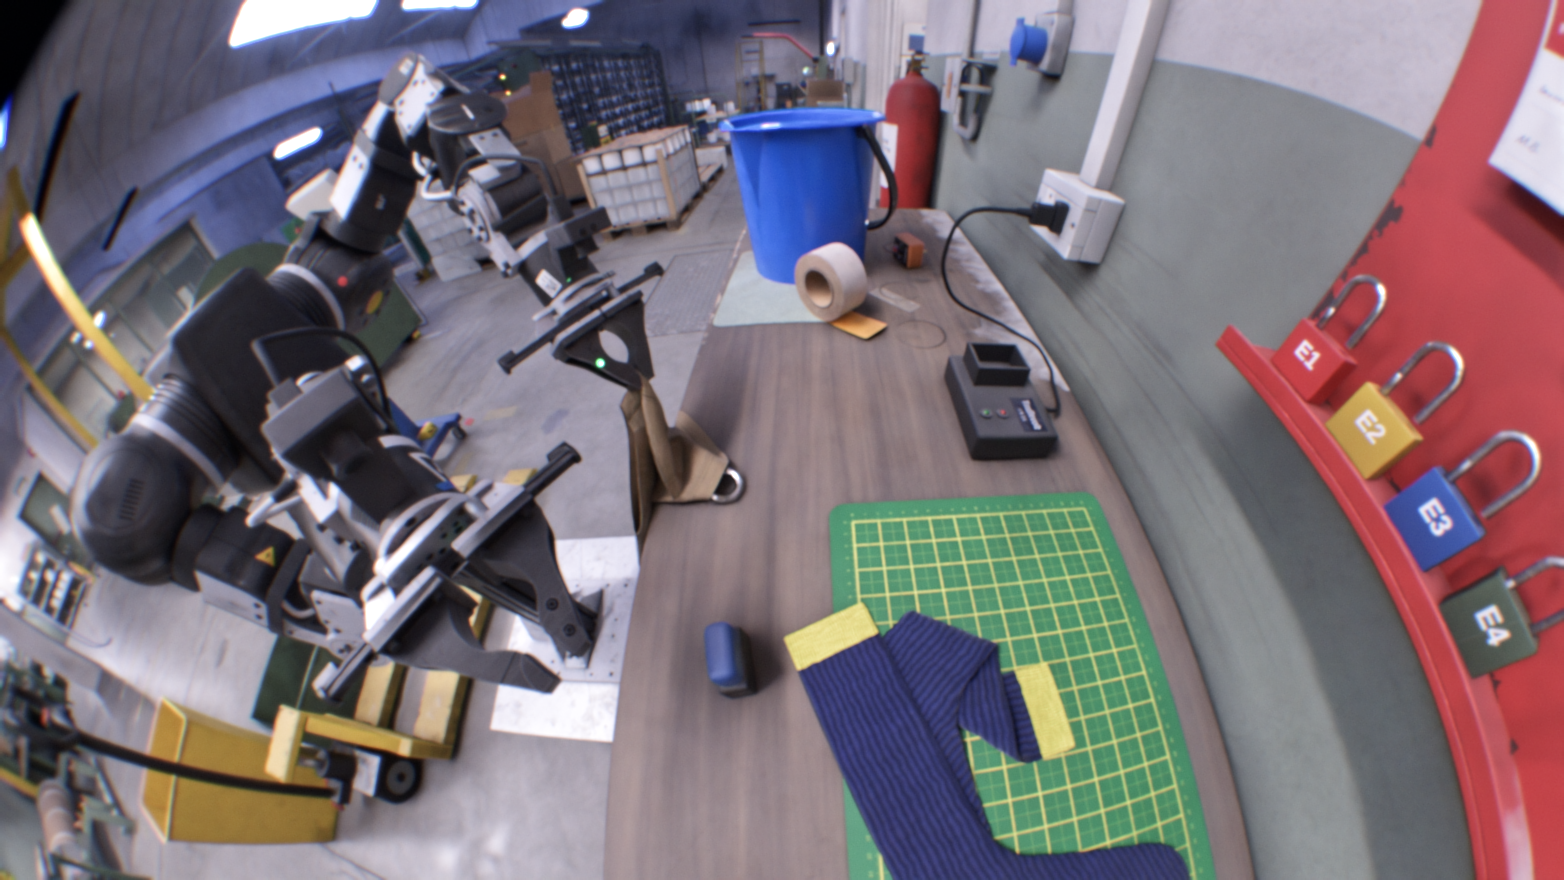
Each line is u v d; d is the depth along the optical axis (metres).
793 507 0.394
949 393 0.488
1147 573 0.356
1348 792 0.144
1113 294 0.405
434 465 0.151
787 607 0.337
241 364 0.125
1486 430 0.080
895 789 0.249
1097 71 0.316
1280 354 0.190
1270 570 0.240
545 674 0.143
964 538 0.374
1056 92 0.403
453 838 0.748
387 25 2.123
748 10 7.815
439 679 0.950
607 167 2.619
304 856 0.528
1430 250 0.090
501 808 0.832
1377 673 0.145
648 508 0.388
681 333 2.133
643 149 2.584
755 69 9.369
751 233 0.609
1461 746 0.060
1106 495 0.410
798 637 0.318
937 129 0.872
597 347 0.287
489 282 2.880
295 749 0.462
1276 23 0.113
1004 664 0.307
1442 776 0.085
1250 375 0.188
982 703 0.277
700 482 0.386
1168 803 0.236
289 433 0.068
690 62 8.912
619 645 0.702
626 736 0.270
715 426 0.456
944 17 0.690
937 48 0.787
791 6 7.861
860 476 0.417
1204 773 0.247
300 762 0.479
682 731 0.276
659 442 0.353
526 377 1.947
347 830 0.650
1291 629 0.217
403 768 0.771
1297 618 0.213
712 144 5.341
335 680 0.096
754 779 0.259
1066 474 0.425
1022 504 0.397
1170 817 0.229
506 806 0.838
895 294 0.642
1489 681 0.070
